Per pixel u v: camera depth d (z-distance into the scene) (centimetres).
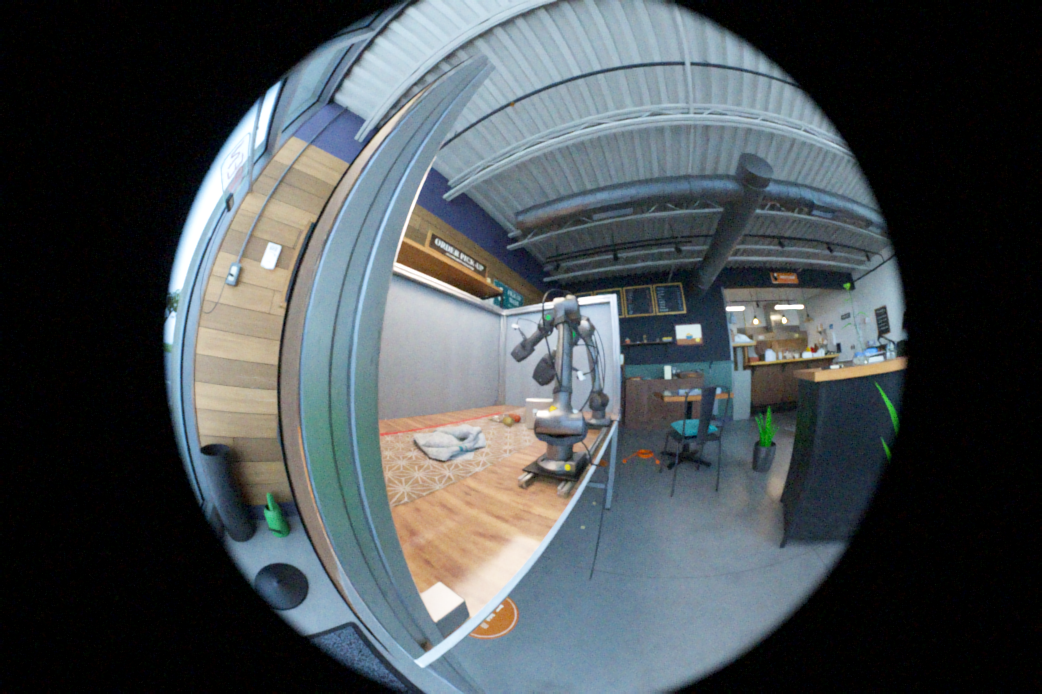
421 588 10.9
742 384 271.6
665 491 122.5
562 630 29.6
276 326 58.8
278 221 48.2
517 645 22.7
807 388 49.9
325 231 14.0
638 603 36.4
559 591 50.3
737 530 54.5
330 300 6.3
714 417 267.2
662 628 20.3
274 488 39.6
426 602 7.9
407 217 9.6
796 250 159.0
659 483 136.8
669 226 232.3
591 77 66.7
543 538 23.0
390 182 8.8
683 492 114.2
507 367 168.5
